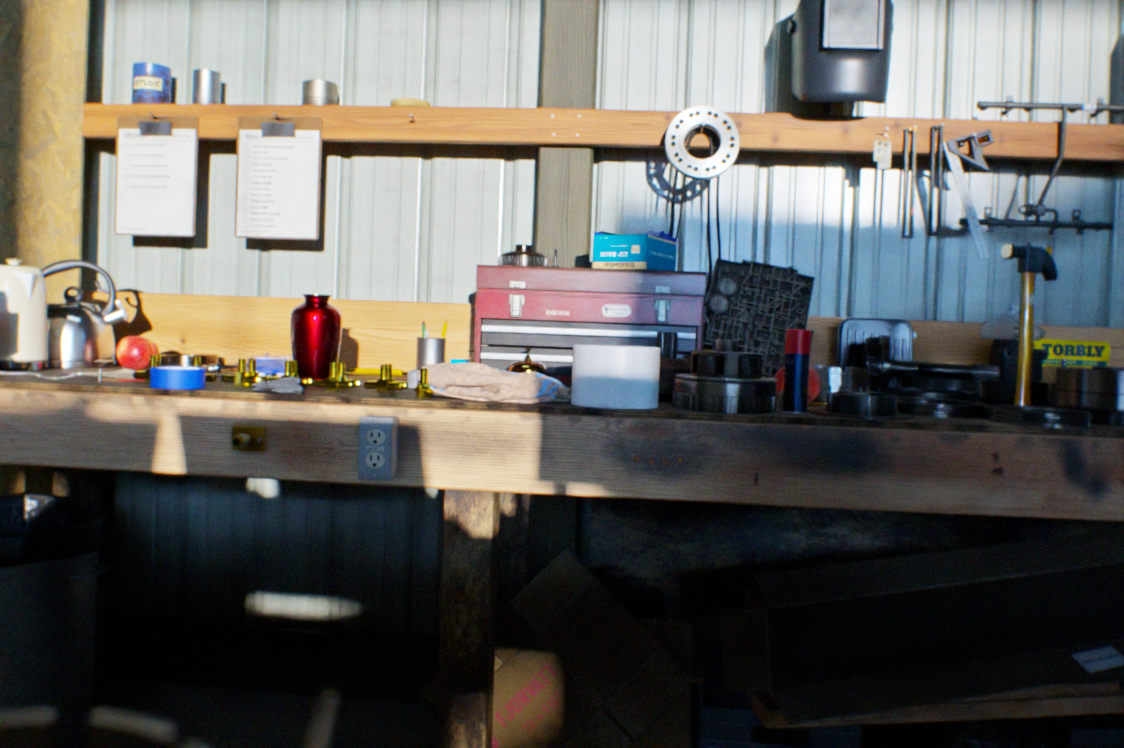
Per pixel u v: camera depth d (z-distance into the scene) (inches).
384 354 91.81
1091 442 57.46
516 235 95.76
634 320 79.68
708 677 85.24
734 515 93.22
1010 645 72.54
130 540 100.54
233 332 92.95
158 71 93.80
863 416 59.68
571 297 80.02
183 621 99.05
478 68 95.39
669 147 86.08
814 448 58.84
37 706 74.29
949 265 92.45
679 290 79.28
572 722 74.97
